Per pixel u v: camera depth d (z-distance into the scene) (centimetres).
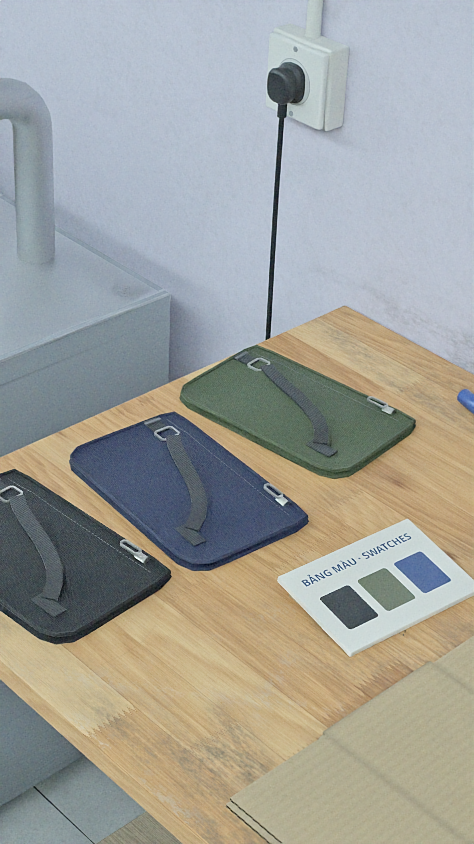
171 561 137.9
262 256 186.5
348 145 169.1
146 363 193.4
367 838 111.6
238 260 190.2
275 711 122.9
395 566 136.6
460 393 160.7
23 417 182.6
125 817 217.5
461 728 121.2
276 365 164.0
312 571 134.8
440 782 116.4
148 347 192.3
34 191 190.0
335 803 114.2
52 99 207.4
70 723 121.1
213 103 183.3
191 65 183.8
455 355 168.3
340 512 145.0
